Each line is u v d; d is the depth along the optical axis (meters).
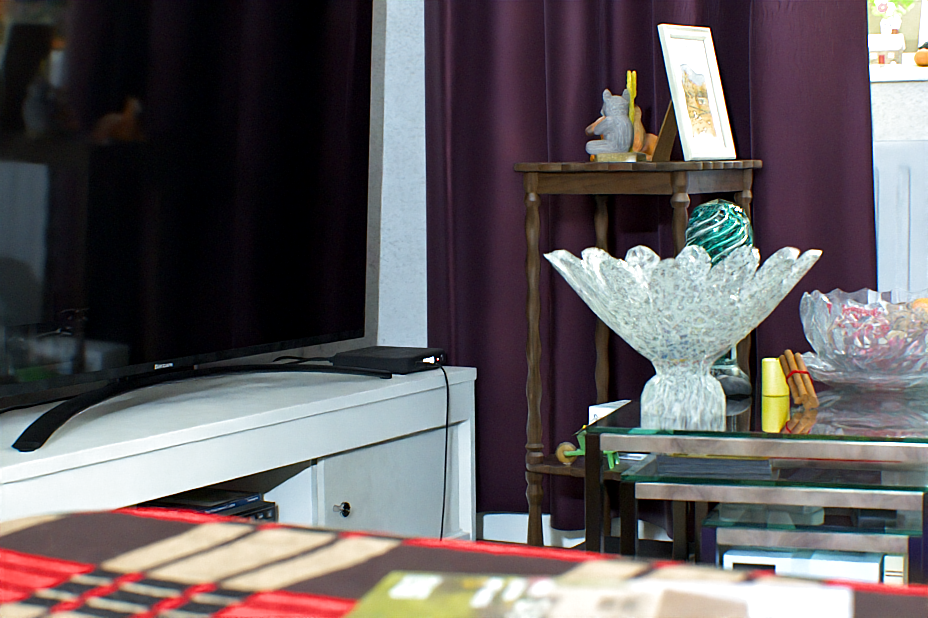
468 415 3.581
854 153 3.287
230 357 3.255
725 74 3.431
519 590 1.214
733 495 2.420
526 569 1.302
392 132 3.874
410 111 3.850
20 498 2.549
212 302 3.198
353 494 3.291
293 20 3.336
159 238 3.065
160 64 3.033
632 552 2.465
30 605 1.218
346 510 3.228
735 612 1.149
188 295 3.141
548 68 3.505
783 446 2.388
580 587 1.220
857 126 3.284
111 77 2.935
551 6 3.482
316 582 1.274
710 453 2.416
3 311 2.771
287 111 3.341
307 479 3.218
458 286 3.639
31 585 1.274
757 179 3.275
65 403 2.835
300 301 3.421
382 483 3.371
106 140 2.936
